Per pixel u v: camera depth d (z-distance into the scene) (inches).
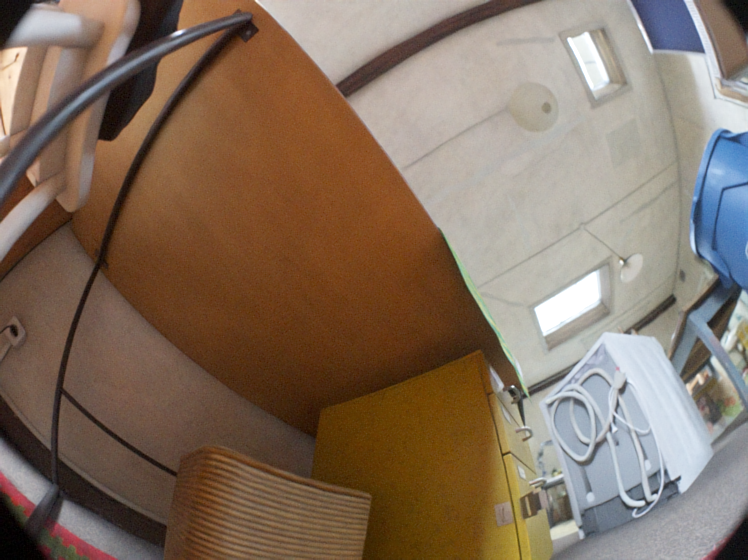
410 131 78.09
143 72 6.56
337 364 30.96
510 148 79.12
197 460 8.59
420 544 12.48
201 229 21.33
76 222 19.81
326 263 23.26
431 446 18.97
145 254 22.74
